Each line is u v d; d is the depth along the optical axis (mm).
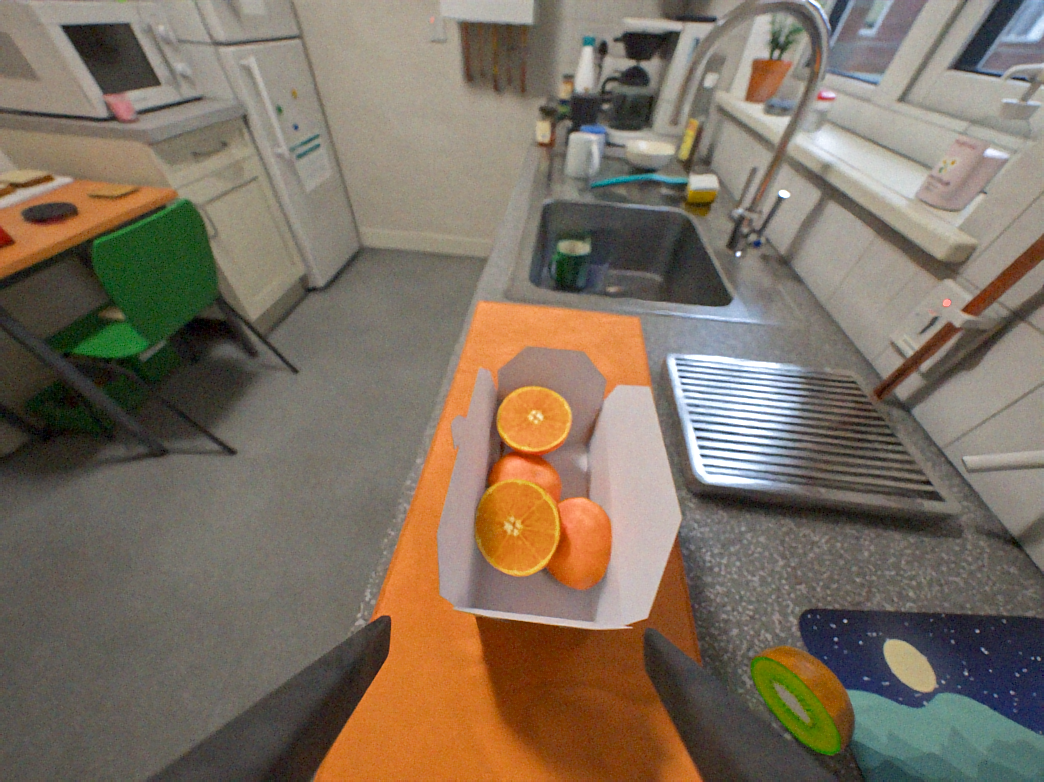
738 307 619
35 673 964
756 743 72
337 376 1744
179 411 1276
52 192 1239
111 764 859
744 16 520
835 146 704
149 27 1278
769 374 478
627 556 256
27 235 1032
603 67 1630
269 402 1617
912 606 314
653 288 985
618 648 283
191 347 1703
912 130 660
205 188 1454
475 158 2195
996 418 382
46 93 1181
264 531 1233
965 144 452
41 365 1466
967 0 608
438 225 2510
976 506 382
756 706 264
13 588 1093
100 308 1306
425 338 1967
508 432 339
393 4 1769
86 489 1310
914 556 343
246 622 1056
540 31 1778
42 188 1230
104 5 1186
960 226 436
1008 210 392
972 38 604
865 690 272
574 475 384
